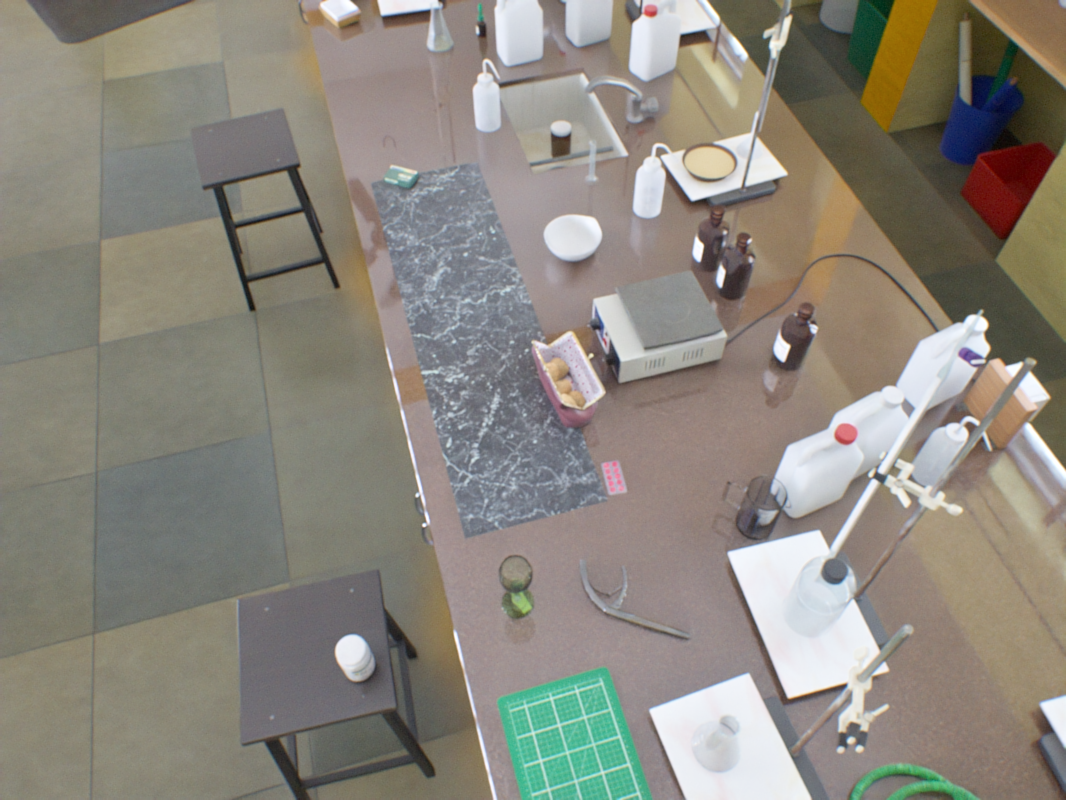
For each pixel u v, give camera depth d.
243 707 1.868
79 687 2.518
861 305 2.156
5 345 3.296
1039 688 1.592
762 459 1.894
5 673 2.546
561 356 2.025
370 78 2.759
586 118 2.885
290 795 2.337
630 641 1.656
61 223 3.697
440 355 2.079
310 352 3.254
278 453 2.988
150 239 3.630
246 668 1.919
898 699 1.584
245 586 2.698
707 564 1.748
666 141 2.550
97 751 2.412
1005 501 1.823
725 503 1.831
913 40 3.649
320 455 2.981
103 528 2.826
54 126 4.099
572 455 1.906
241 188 3.814
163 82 4.297
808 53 4.363
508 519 1.814
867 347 2.076
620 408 1.981
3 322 3.366
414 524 2.817
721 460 1.894
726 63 2.779
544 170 2.814
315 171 3.876
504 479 1.872
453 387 2.022
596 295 2.189
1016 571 1.730
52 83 4.306
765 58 4.343
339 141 2.572
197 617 2.640
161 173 3.883
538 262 2.262
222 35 4.539
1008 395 1.121
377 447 2.997
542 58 2.811
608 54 2.819
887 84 3.887
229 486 2.913
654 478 1.869
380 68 2.791
